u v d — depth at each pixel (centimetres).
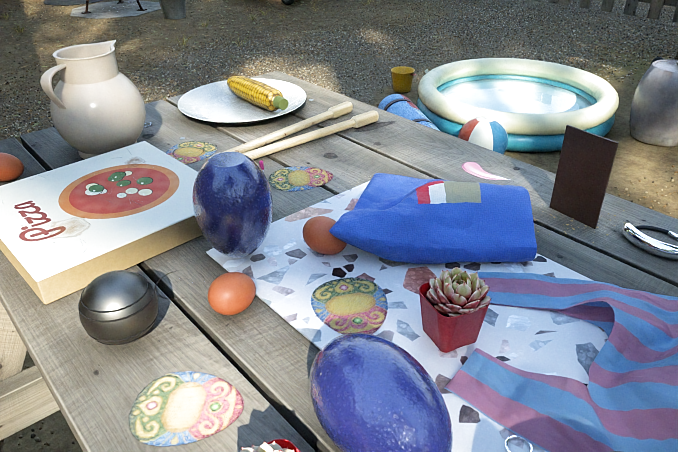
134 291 53.2
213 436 46.8
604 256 67.7
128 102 88.7
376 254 65.1
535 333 56.1
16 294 63.1
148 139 99.7
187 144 97.5
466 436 46.0
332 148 95.3
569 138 71.6
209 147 96.3
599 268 65.7
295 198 80.9
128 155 85.8
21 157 94.1
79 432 47.4
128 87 89.6
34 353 55.4
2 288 64.1
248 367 53.5
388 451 38.8
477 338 55.6
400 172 87.4
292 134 100.7
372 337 44.3
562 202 75.6
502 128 244.2
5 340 95.2
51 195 75.4
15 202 73.9
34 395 98.3
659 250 66.6
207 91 116.8
